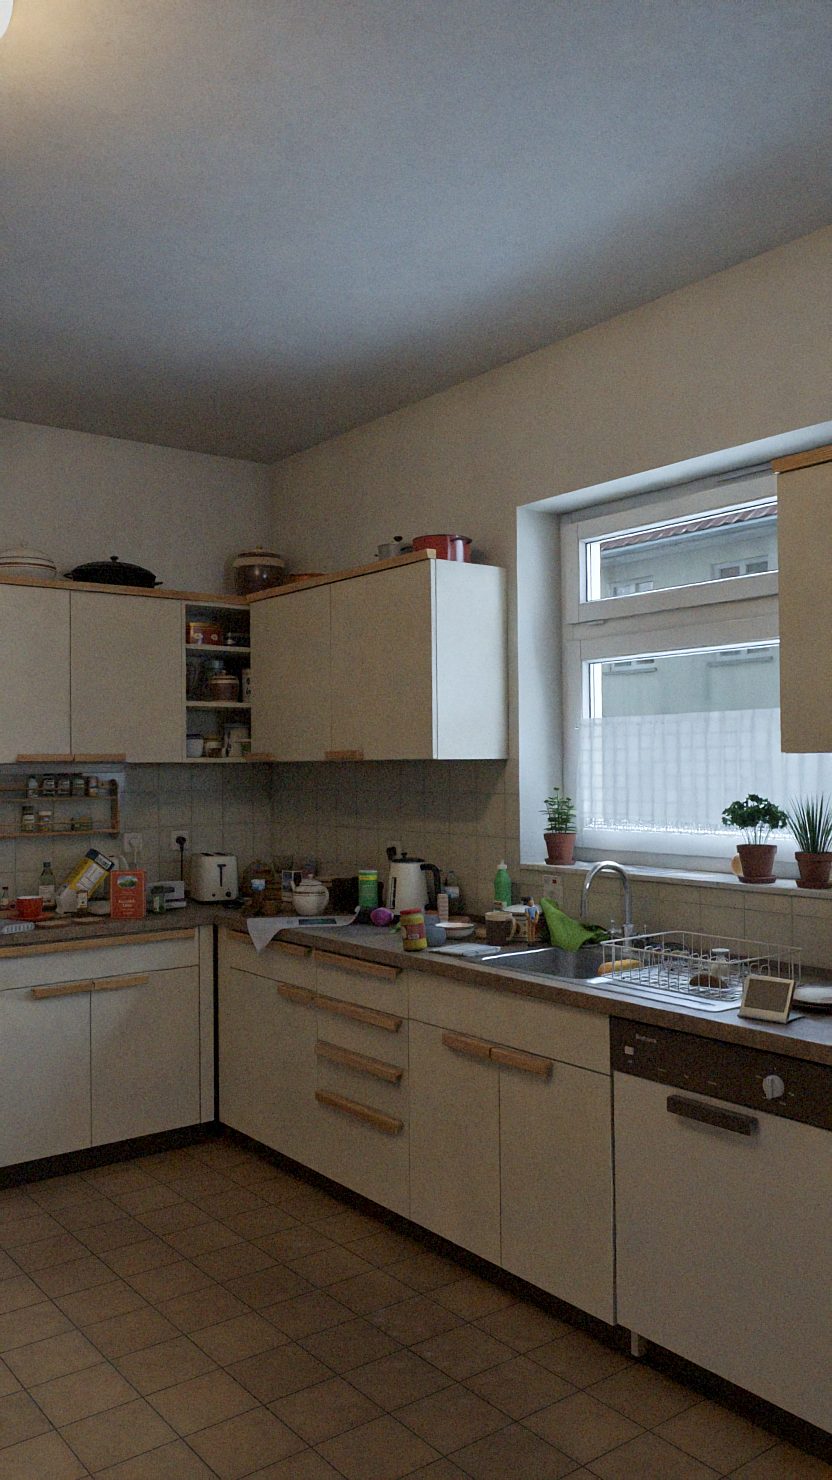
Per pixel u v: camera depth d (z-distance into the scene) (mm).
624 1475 2276
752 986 2466
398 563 3779
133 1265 3257
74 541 4581
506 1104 2976
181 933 4162
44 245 2960
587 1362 2706
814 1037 2263
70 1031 3933
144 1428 2454
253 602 4588
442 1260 3270
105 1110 4004
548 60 2201
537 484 3744
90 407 4295
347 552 4639
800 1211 2279
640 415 3390
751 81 2276
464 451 4045
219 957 4261
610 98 2329
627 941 3265
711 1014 2478
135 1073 4075
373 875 3986
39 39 2123
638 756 3607
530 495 3771
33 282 3185
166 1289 3105
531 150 2524
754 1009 2437
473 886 3996
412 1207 3299
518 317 3469
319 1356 2745
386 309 3398
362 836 4544
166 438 4710
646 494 3632
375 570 3887
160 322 3480
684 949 3161
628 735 3616
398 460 4361
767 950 3029
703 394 3205
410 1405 2532
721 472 3394
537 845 3853
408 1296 3051
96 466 4644
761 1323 2352
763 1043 2322
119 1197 3773
